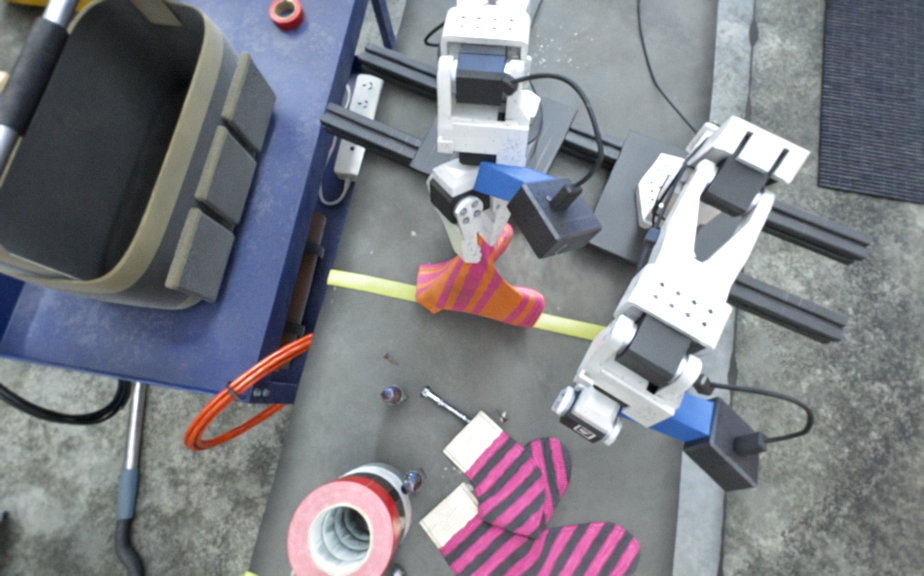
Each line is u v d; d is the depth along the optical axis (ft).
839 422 4.048
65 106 2.178
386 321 1.891
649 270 0.917
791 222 1.814
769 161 0.985
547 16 2.228
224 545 4.020
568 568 1.623
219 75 2.165
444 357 1.839
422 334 1.868
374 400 1.814
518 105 0.962
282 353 2.153
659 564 1.645
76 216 2.308
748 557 3.822
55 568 4.033
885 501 3.880
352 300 1.933
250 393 2.119
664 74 2.114
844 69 4.873
